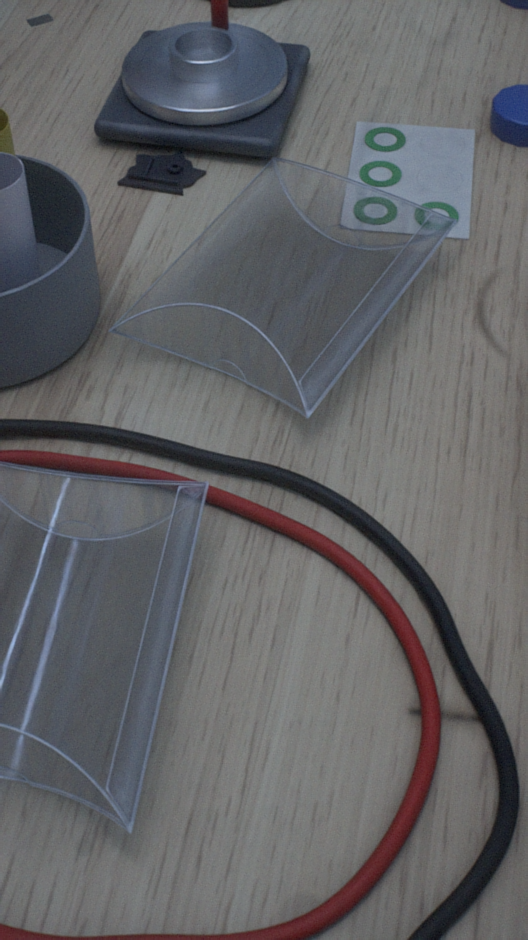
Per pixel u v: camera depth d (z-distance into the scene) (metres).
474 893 0.322
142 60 0.571
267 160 0.549
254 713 0.367
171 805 0.349
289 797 0.348
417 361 0.460
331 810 0.345
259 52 0.570
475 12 0.622
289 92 0.563
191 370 0.464
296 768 0.354
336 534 0.409
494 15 0.619
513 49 0.598
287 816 0.344
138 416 0.450
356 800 0.346
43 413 0.454
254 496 0.422
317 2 0.637
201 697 0.371
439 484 0.421
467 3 0.628
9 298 0.433
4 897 0.333
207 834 0.342
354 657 0.377
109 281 0.501
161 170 0.545
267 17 0.630
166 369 0.465
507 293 0.482
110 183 0.544
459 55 0.597
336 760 0.355
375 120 0.564
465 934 0.320
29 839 0.344
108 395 0.458
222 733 0.363
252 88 0.550
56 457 0.432
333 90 0.583
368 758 0.355
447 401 0.446
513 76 0.582
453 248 0.502
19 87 0.600
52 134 0.572
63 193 0.484
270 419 0.445
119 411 0.452
